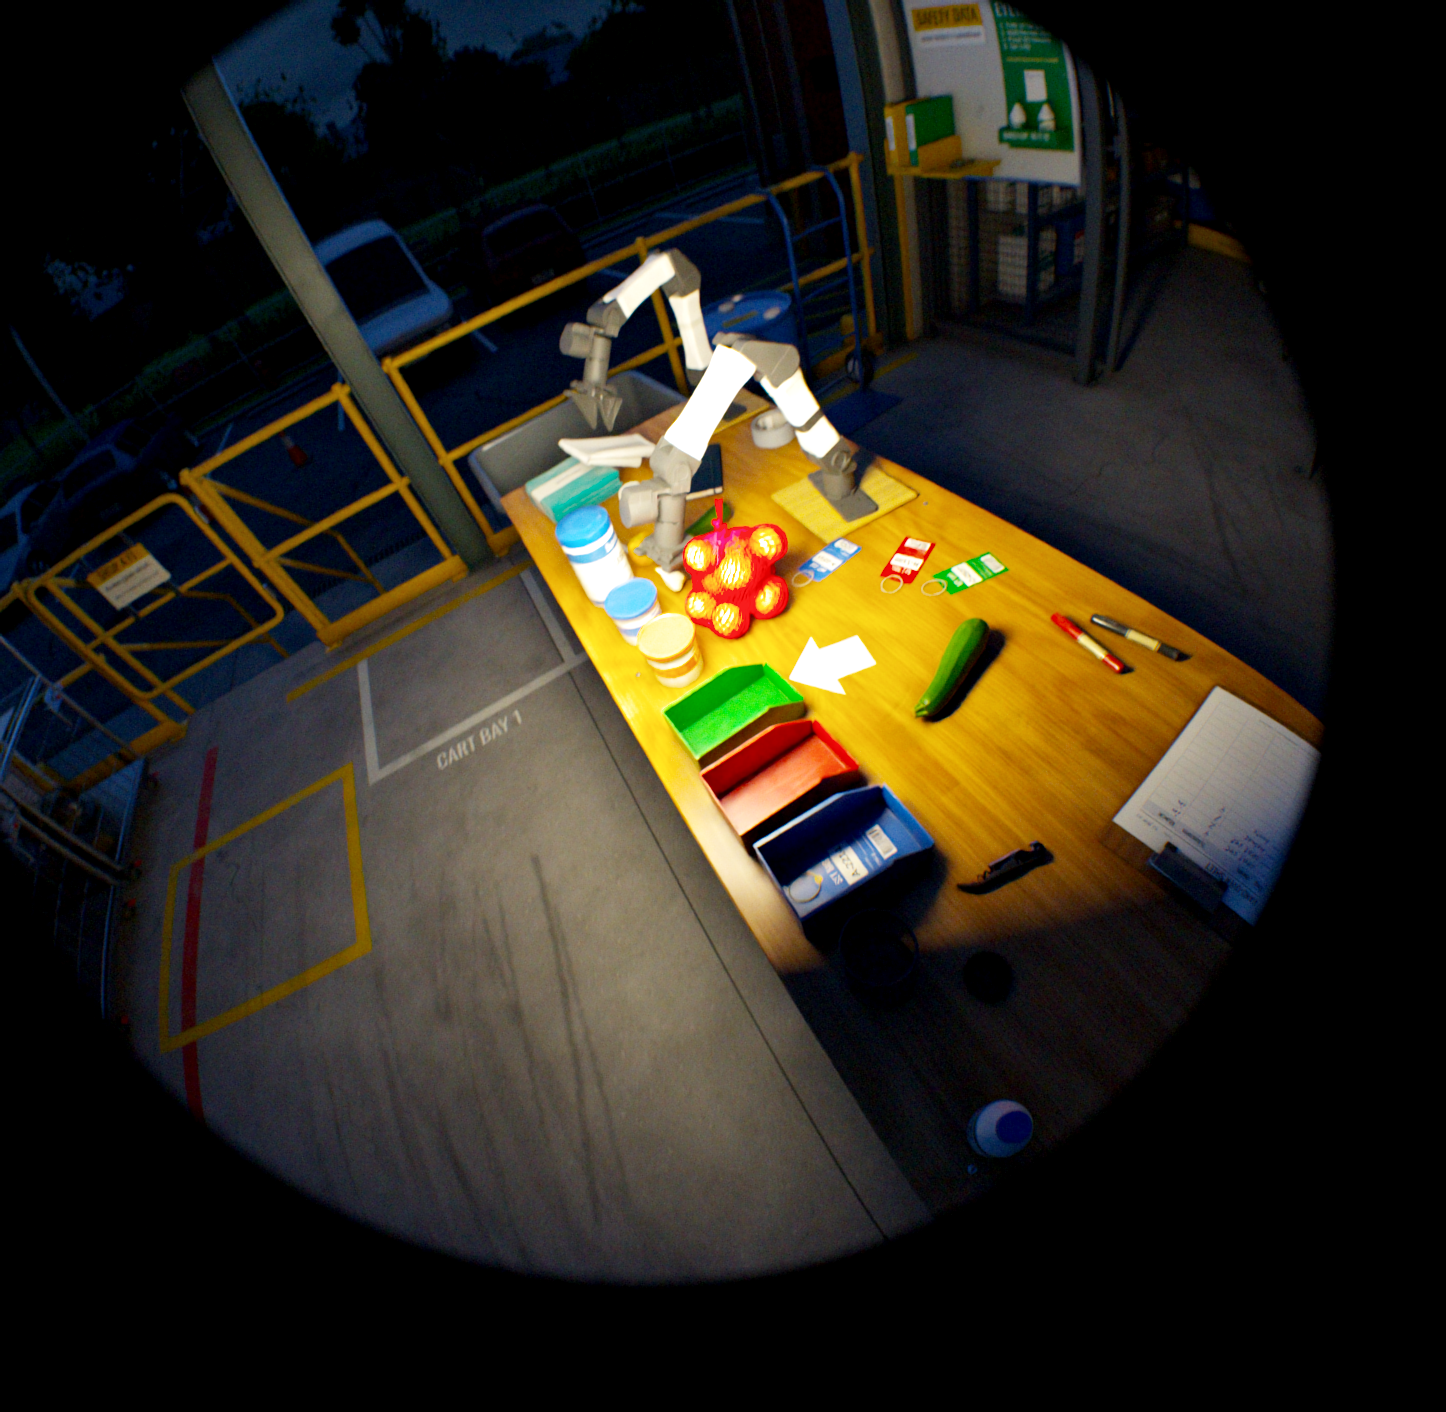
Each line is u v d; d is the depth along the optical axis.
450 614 2.935
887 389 3.191
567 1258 1.074
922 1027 0.606
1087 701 0.807
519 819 1.978
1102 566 1.962
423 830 2.060
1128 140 1.916
